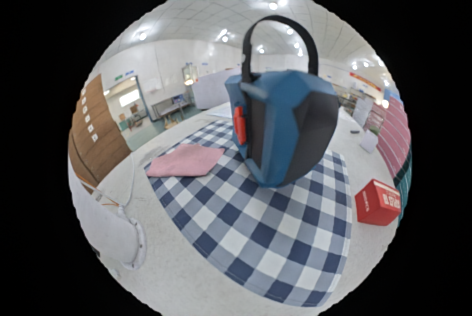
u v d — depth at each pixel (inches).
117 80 55.37
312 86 2.91
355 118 70.47
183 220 6.25
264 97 3.45
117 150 27.12
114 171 10.81
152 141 16.85
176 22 43.82
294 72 2.82
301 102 3.04
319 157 6.05
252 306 2.01
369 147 9.44
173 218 6.30
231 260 4.36
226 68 216.81
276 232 5.42
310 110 3.24
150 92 110.60
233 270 3.89
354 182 6.84
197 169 9.55
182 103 163.67
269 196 7.45
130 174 10.09
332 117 3.96
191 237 5.37
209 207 7.08
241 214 6.59
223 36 124.98
